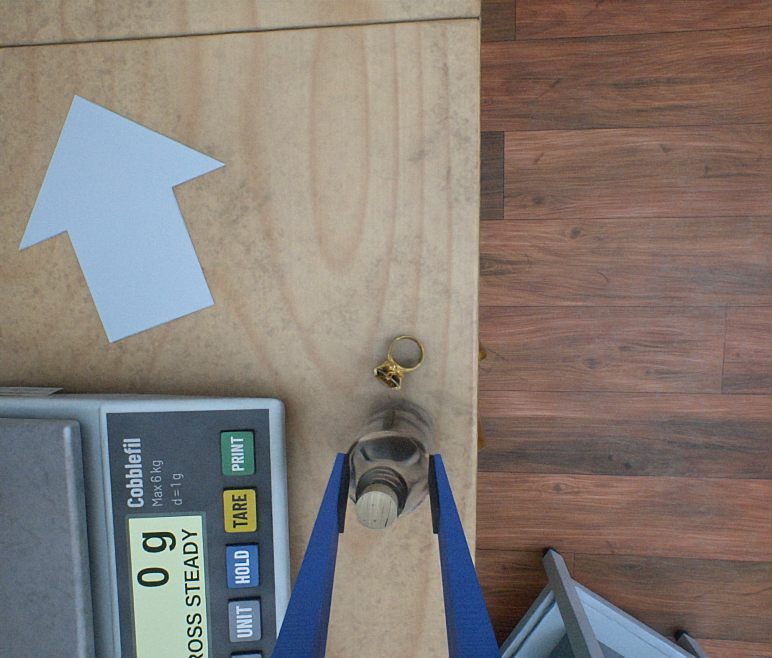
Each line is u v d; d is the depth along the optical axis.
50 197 0.299
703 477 1.150
